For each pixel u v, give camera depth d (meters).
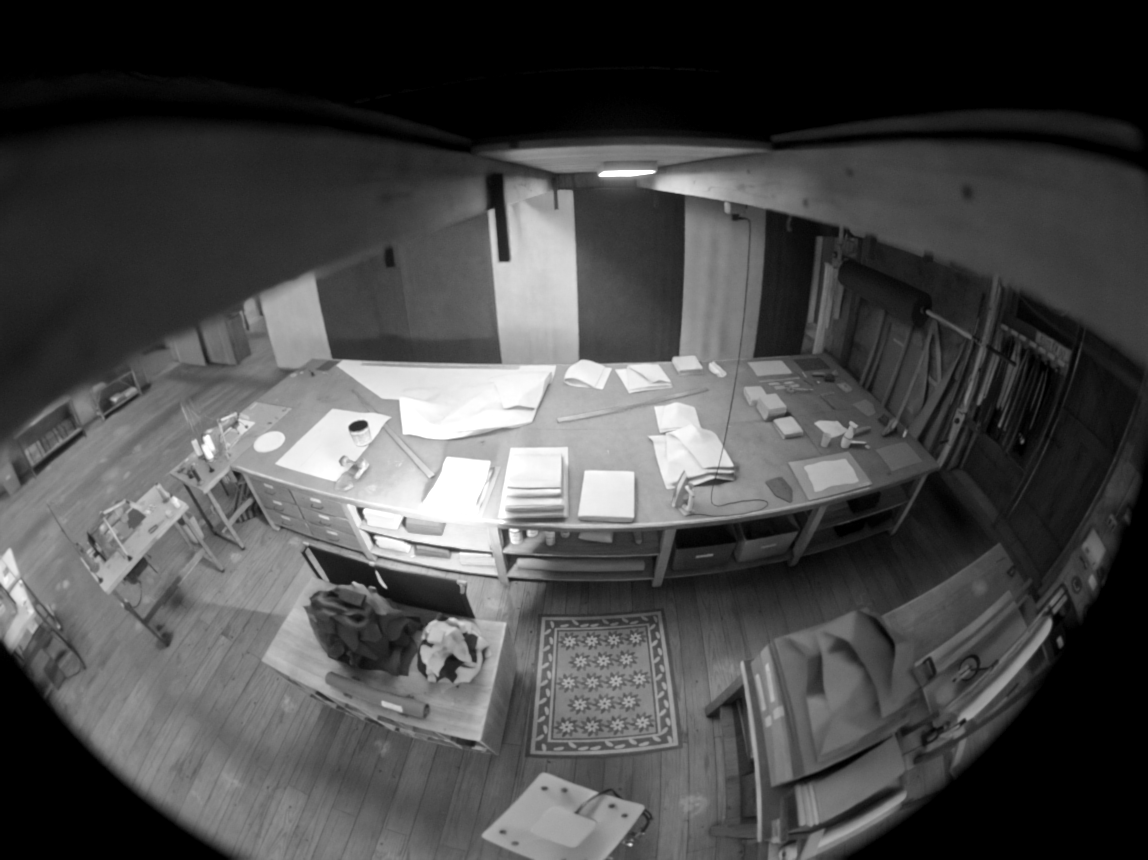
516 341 5.442
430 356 5.670
